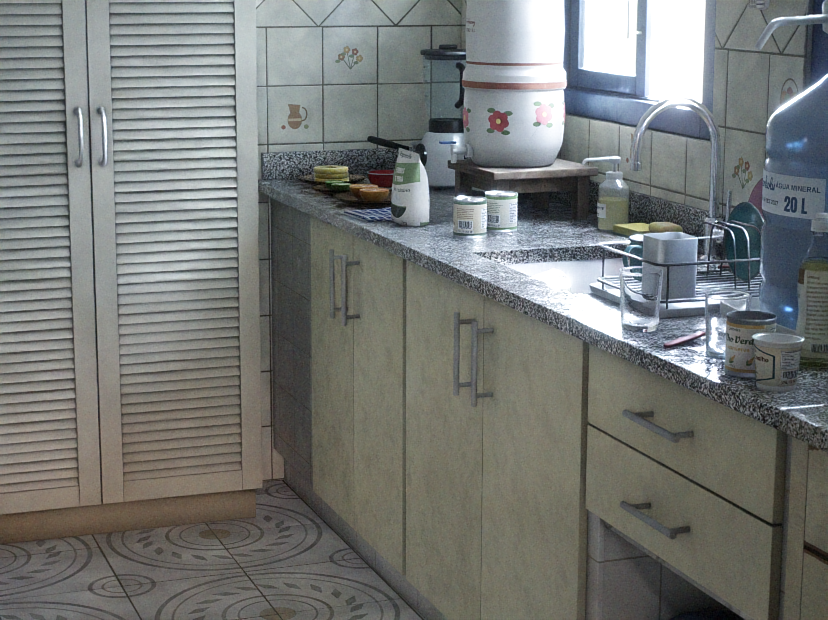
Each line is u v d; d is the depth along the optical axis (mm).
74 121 4278
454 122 4628
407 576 3928
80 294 4362
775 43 3441
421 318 3733
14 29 4195
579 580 3070
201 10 4340
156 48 4324
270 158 4843
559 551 3133
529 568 3267
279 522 4671
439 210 4256
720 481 2570
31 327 4338
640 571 3063
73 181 4304
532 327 3182
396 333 3892
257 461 4610
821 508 2313
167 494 4539
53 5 4220
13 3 4189
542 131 4027
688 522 2671
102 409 4437
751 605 2509
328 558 4388
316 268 4440
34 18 4207
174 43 4332
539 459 3190
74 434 4427
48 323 4355
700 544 2640
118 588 4170
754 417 2418
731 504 2547
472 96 4052
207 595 4127
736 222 3157
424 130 5007
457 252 3636
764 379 2459
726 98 3632
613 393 2886
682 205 3807
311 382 4616
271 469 5036
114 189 4347
